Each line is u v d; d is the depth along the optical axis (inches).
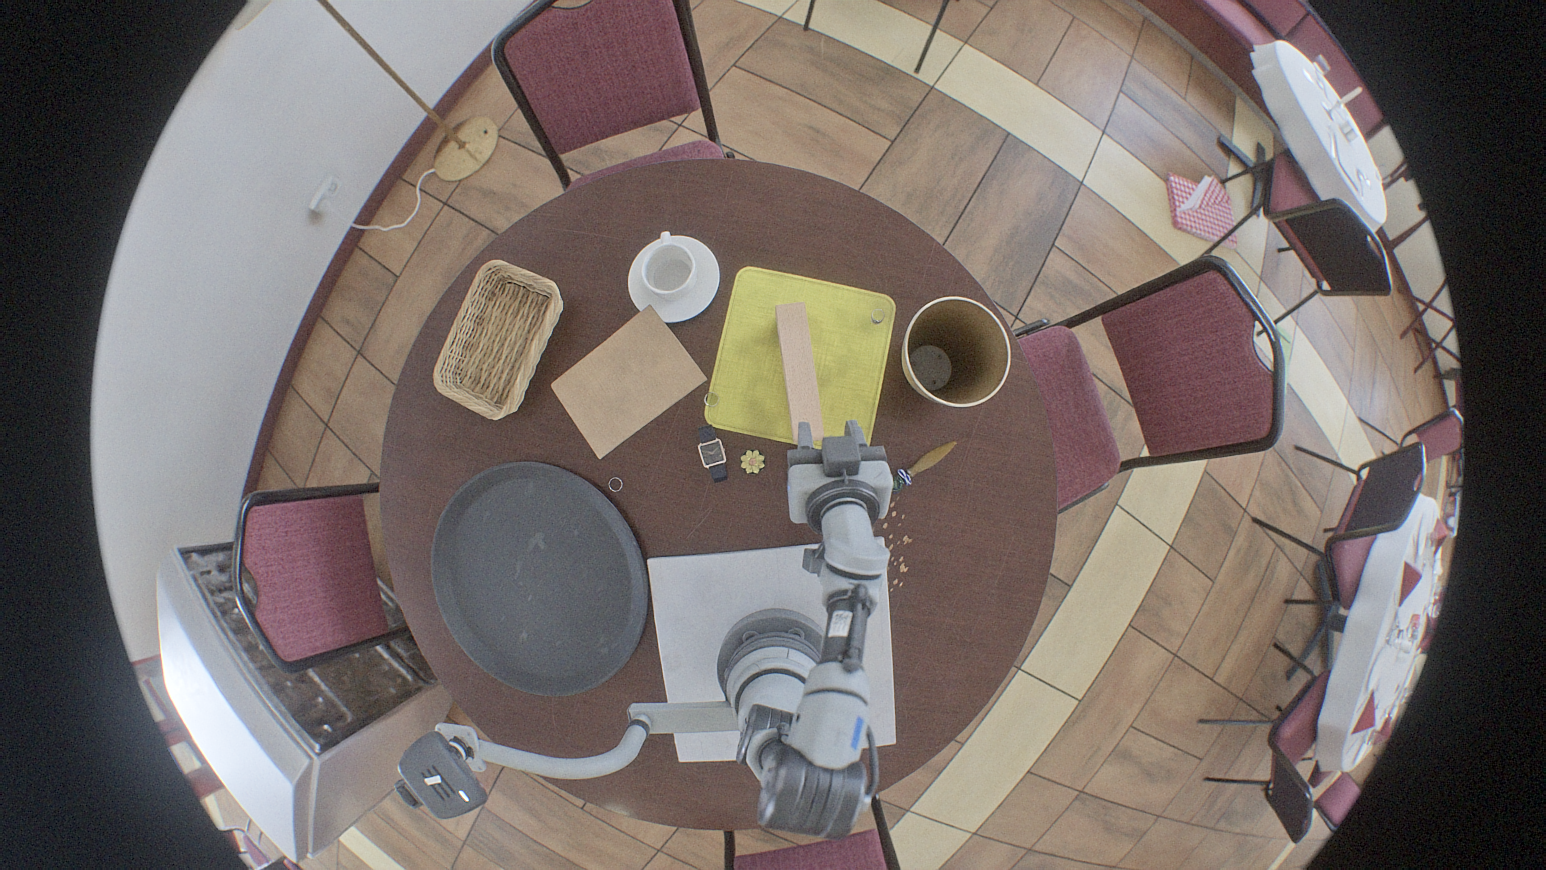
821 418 32.11
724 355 35.35
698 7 67.07
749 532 35.13
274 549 32.21
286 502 35.34
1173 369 38.48
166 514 40.96
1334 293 45.28
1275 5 40.55
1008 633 34.90
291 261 54.12
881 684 34.10
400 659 52.71
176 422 40.58
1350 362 65.53
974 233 65.78
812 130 66.23
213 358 45.56
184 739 39.31
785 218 35.82
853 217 35.83
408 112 59.23
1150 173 66.32
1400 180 42.77
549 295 34.85
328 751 31.46
